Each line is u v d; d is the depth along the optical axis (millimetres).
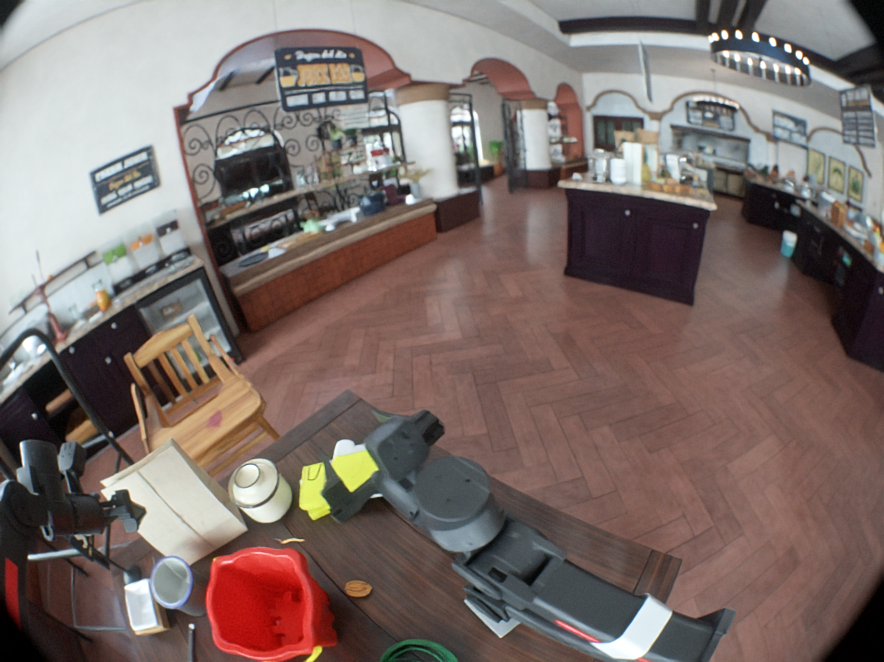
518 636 309
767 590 413
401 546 480
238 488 488
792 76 1176
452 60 3975
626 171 2245
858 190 2716
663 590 300
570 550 423
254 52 2315
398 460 269
